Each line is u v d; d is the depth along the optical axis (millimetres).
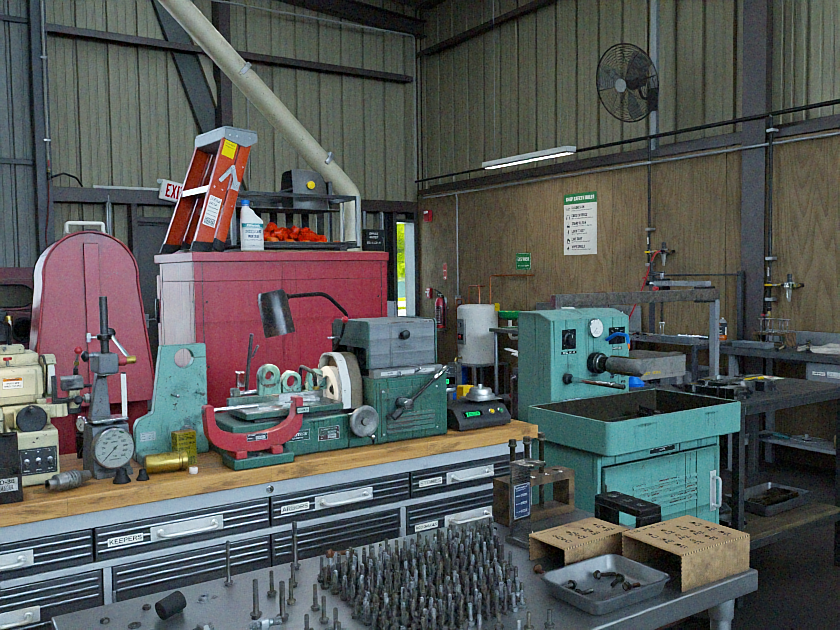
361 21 9692
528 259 8346
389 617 1364
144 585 2006
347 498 2316
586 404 3387
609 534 1623
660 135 6745
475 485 2577
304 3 9202
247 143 3726
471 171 9017
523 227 8394
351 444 2384
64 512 1886
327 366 2488
